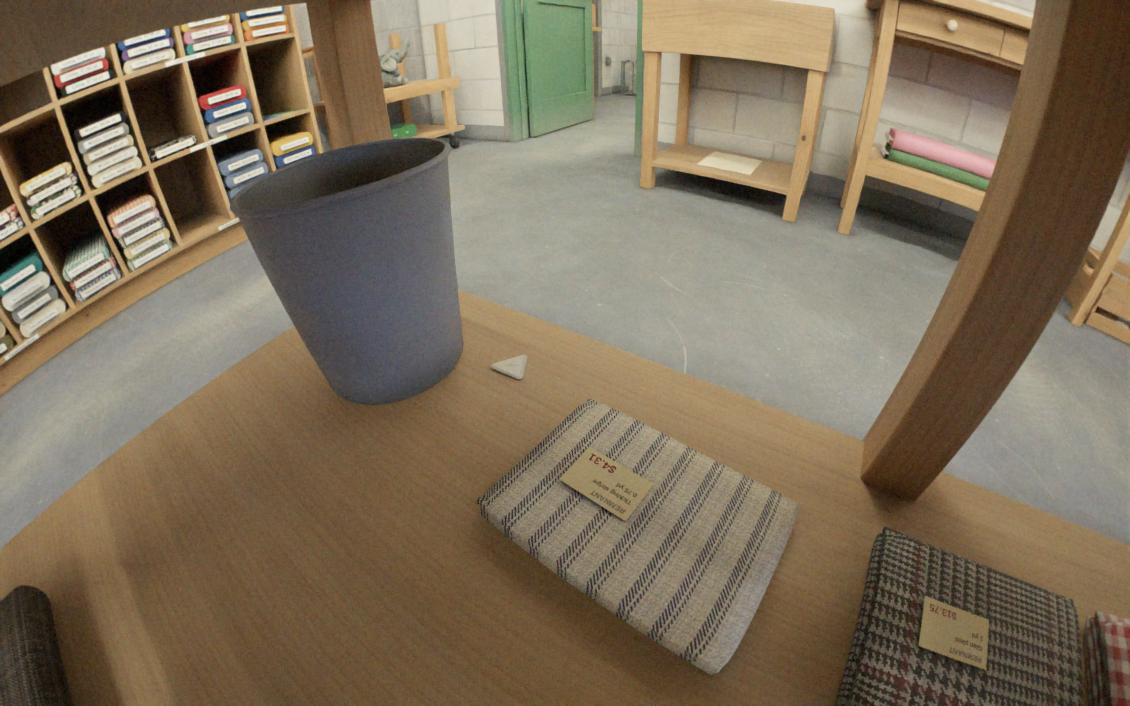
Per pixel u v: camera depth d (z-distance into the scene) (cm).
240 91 127.8
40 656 16.1
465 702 24.2
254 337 98.4
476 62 235.5
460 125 246.5
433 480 40.2
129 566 28.7
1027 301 20.4
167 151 112.8
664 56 177.7
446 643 27.8
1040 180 16.6
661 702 23.9
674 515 33.2
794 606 28.3
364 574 32.0
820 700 22.0
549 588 31.5
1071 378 71.6
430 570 32.7
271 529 34.7
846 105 144.8
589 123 303.2
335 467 41.1
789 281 111.1
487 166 210.2
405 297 41.5
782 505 32.9
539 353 55.3
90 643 21.3
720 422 44.8
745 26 115.3
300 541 34.0
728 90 171.2
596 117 326.6
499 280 114.7
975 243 24.3
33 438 65.5
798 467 39.2
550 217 149.2
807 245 129.9
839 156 158.6
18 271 77.4
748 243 130.3
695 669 25.5
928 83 119.2
